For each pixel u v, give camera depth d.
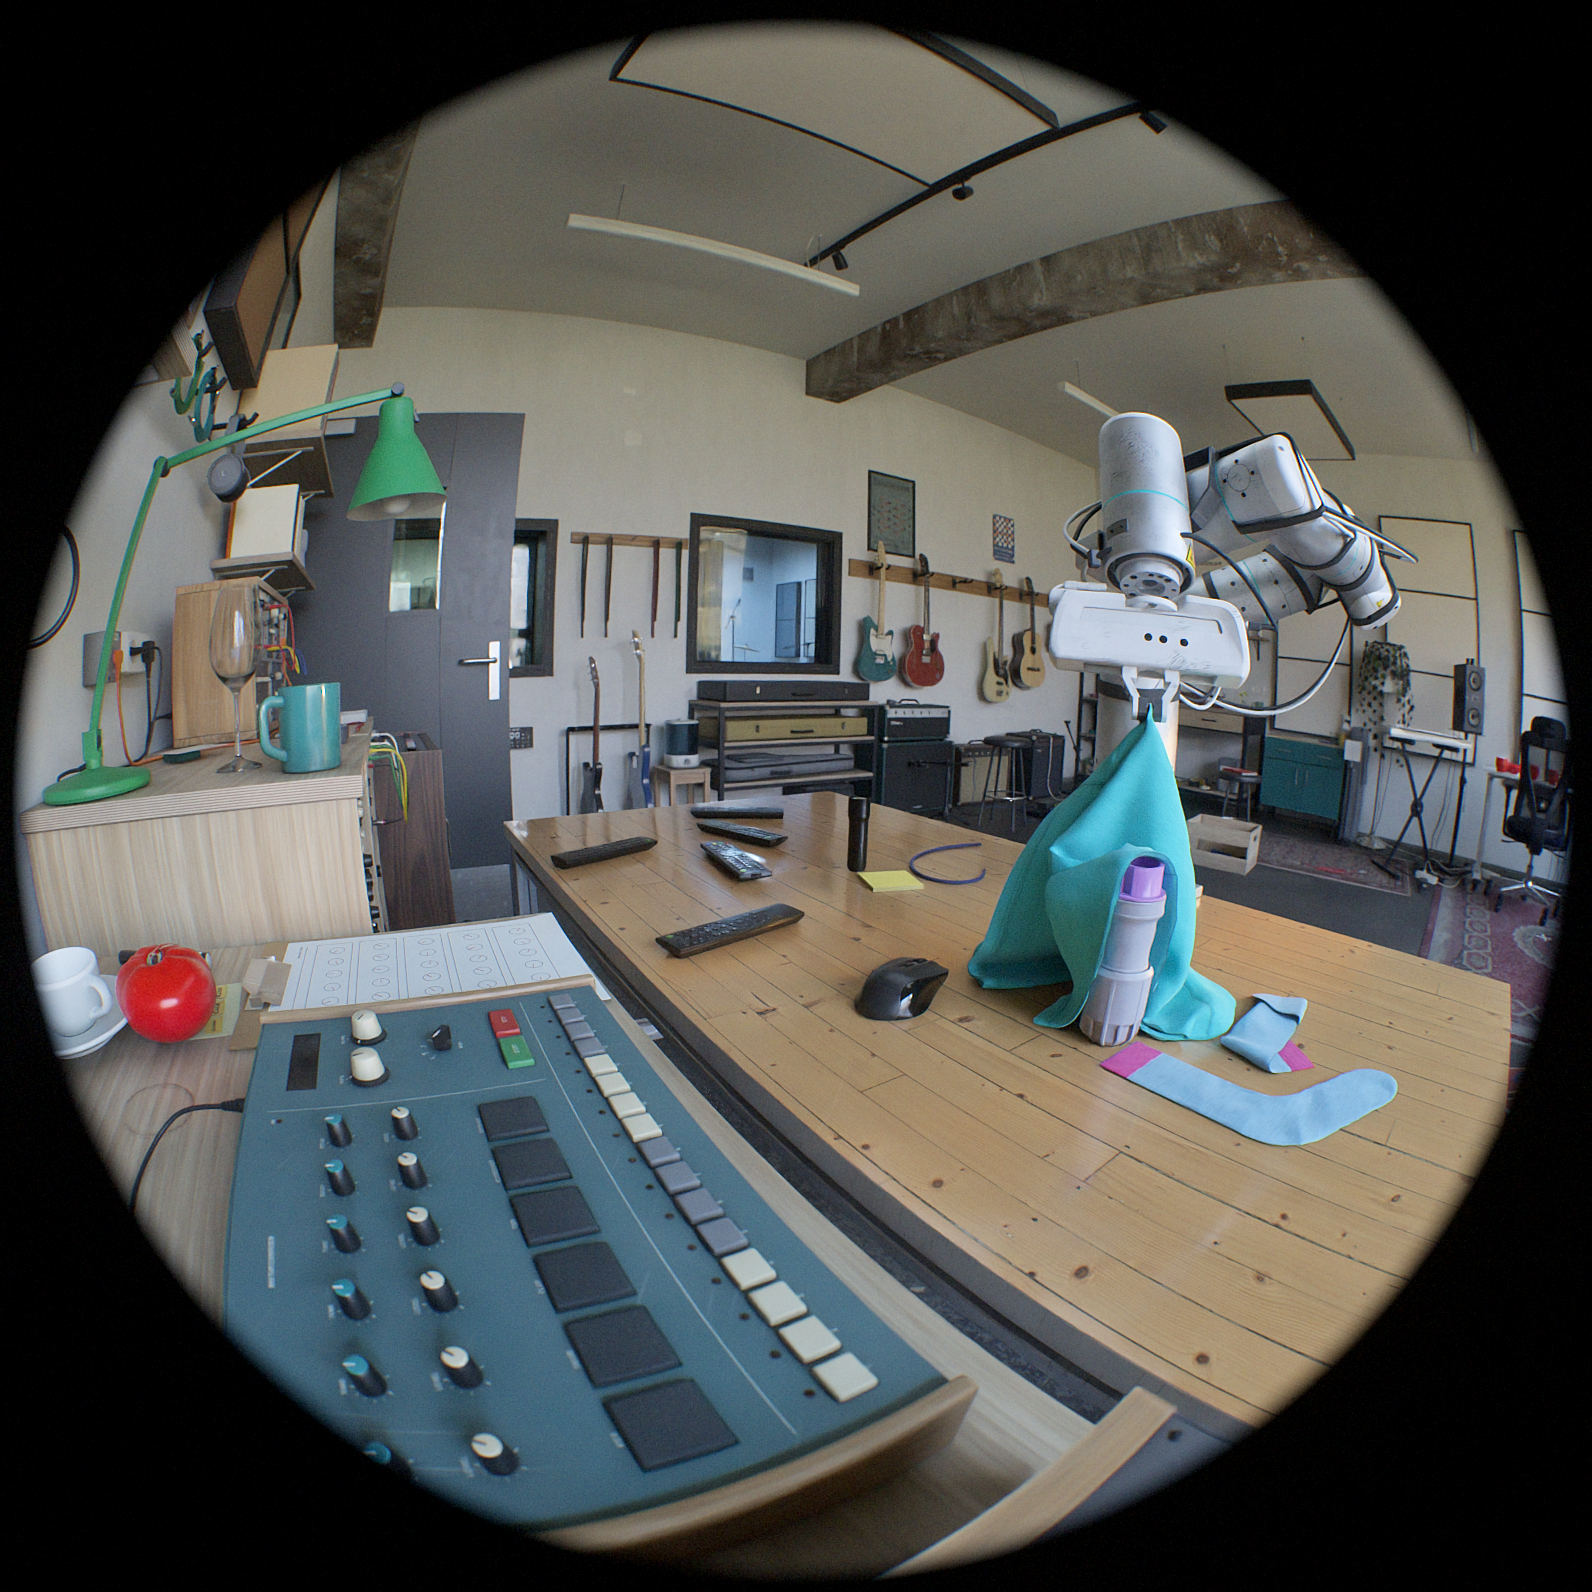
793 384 4.409
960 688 5.717
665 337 3.843
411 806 1.708
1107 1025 0.545
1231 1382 0.190
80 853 0.440
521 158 1.769
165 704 0.986
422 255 2.372
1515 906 2.473
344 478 2.069
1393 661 3.692
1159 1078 0.490
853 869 1.097
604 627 4.060
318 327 2.038
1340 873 3.464
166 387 0.659
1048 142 1.620
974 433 5.391
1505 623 2.975
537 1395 0.147
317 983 0.498
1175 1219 0.328
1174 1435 0.099
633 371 3.793
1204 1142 0.399
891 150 1.518
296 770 0.638
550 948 0.632
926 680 5.270
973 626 5.694
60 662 0.489
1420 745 3.850
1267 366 3.096
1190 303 2.683
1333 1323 0.197
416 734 2.269
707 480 4.228
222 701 0.937
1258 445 0.531
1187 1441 0.095
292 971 0.510
